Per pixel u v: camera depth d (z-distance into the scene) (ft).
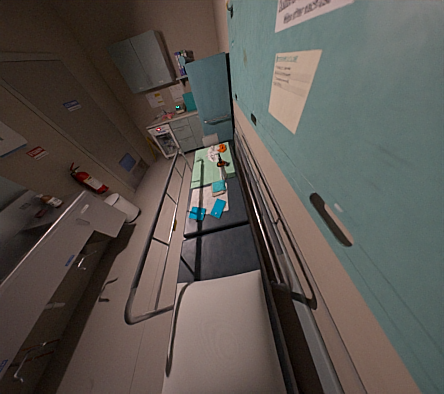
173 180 8.128
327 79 0.621
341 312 0.931
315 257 1.159
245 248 2.324
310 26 0.661
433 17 0.290
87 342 3.596
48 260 2.948
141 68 6.400
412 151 0.373
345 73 0.530
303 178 0.970
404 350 0.468
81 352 3.470
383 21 0.382
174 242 5.191
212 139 5.196
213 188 3.443
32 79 4.134
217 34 5.886
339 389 1.039
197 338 1.421
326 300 1.096
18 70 3.825
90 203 4.131
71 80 5.387
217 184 3.539
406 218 0.412
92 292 4.523
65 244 3.315
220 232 2.642
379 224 0.498
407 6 0.327
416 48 0.328
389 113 0.411
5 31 3.645
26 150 3.792
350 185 0.597
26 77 3.991
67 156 4.856
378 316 0.554
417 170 0.369
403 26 0.343
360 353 0.808
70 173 4.868
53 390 3.065
